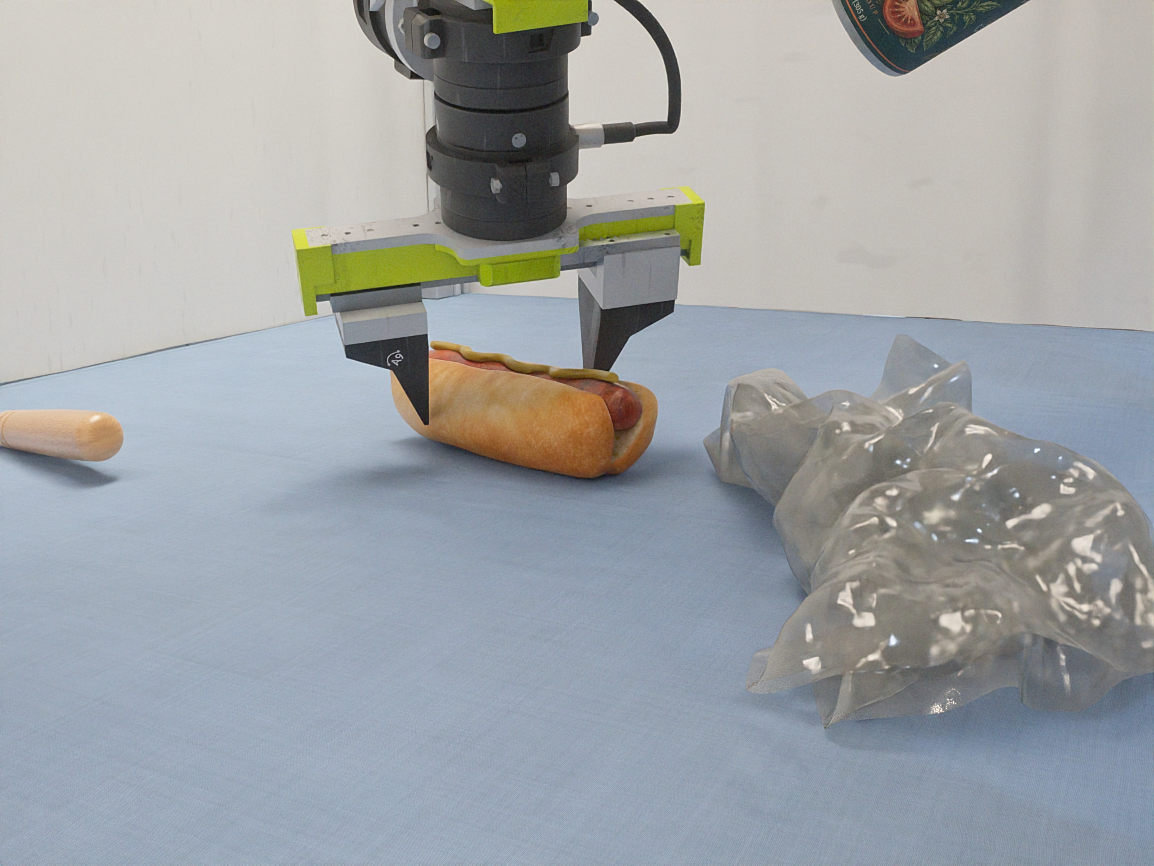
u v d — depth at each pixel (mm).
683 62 1057
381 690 327
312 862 248
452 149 474
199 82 901
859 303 1030
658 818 263
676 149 1080
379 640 361
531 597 394
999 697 318
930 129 974
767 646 353
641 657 346
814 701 317
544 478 535
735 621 372
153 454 585
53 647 358
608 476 536
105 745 298
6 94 752
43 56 772
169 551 443
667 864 246
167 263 895
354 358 508
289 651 353
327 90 1035
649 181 1103
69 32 789
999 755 288
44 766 288
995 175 953
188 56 889
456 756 291
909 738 297
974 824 259
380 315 500
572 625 370
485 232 487
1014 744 293
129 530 468
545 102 462
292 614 382
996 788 273
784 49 1016
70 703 321
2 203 760
